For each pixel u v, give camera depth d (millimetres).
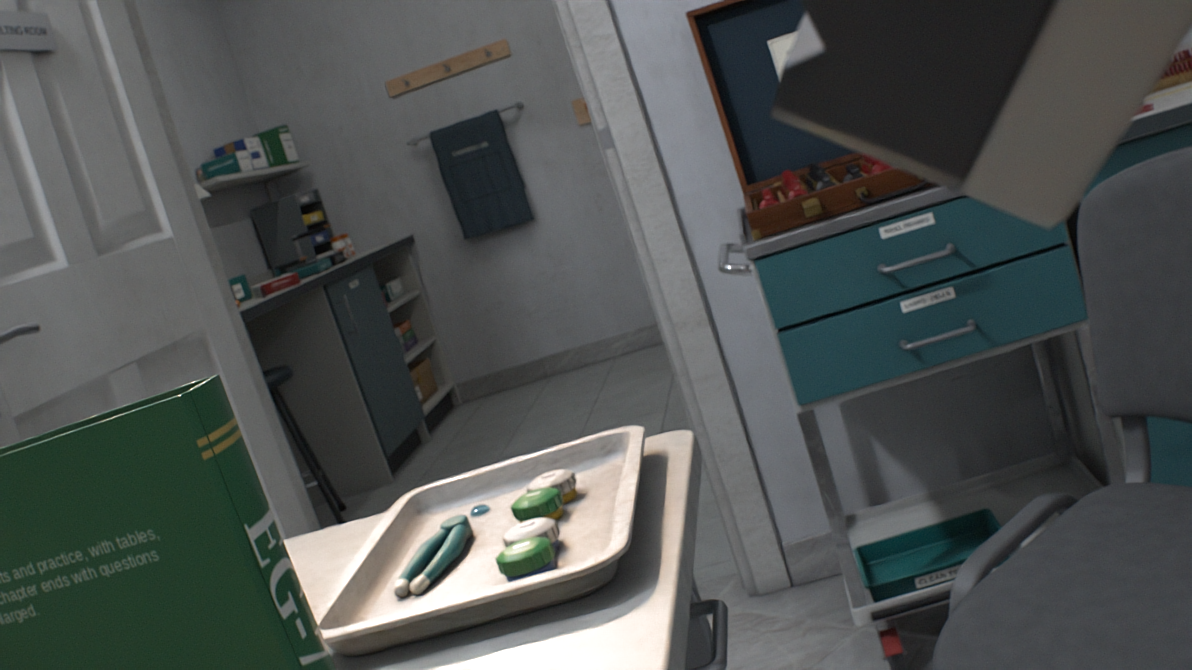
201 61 5274
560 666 588
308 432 4643
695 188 2340
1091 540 1132
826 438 2414
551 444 4428
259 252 5351
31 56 1998
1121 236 1238
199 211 2589
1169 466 1792
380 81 5614
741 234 1836
